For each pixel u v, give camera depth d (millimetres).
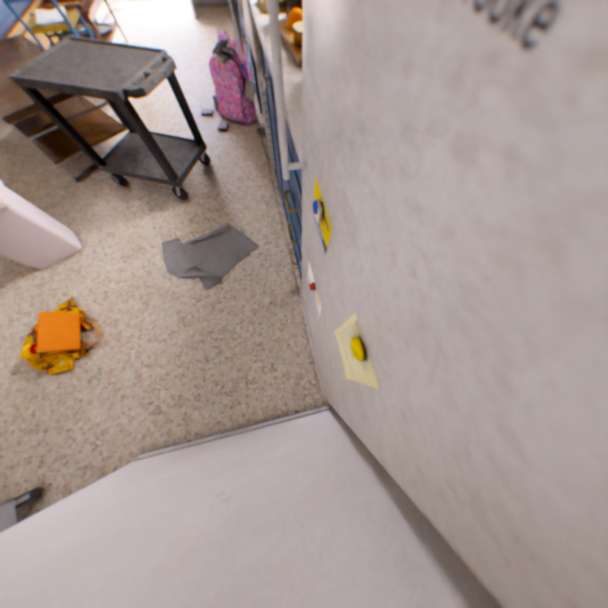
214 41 2375
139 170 1333
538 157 54
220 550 275
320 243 349
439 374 115
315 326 688
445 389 112
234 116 1761
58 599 246
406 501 285
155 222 1387
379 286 166
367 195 154
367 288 191
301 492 368
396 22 90
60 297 1169
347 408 416
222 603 203
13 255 1075
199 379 1057
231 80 1529
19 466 886
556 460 64
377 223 148
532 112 53
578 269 51
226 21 2604
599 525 56
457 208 82
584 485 58
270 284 1267
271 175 1600
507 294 70
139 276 1241
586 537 59
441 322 105
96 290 1195
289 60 554
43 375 1021
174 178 1282
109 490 589
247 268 1298
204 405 1017
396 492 308
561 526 66
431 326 113
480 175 70
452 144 78
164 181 1314
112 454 924
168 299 1199
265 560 244
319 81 197
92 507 498
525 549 81
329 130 200
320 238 341
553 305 58
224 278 1265
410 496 189
